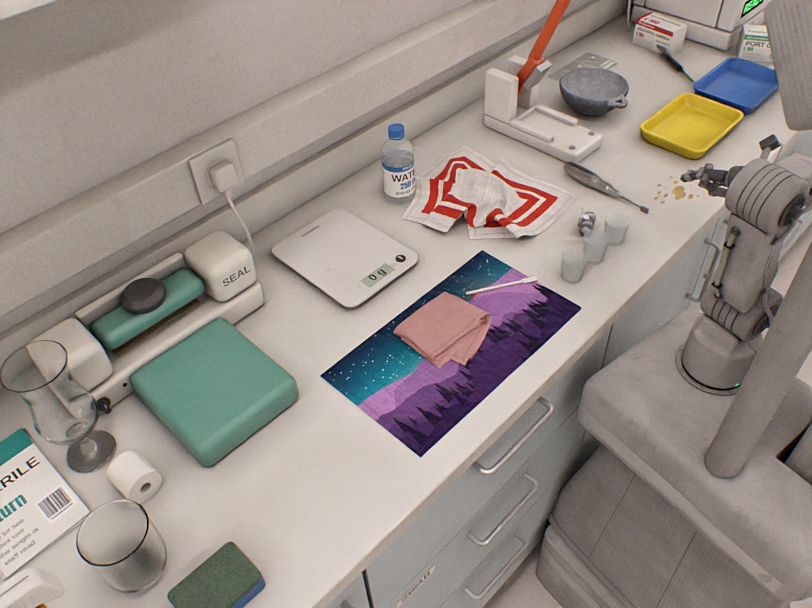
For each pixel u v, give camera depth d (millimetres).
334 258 1196
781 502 949
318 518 875
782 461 1089
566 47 1760
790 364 796
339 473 920
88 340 939
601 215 1277
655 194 1315
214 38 1042
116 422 992
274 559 839
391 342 1078
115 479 881
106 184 1014
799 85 593
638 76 1640
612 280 1156
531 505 1413
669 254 1195
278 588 814
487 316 1084
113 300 1007
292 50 1160
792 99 605
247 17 1066
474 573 1348
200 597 777
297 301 1151
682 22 1746
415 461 928
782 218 806
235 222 1229
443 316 1087
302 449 948
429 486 901
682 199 1301
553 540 1544
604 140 1452
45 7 847
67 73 907
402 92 1340
